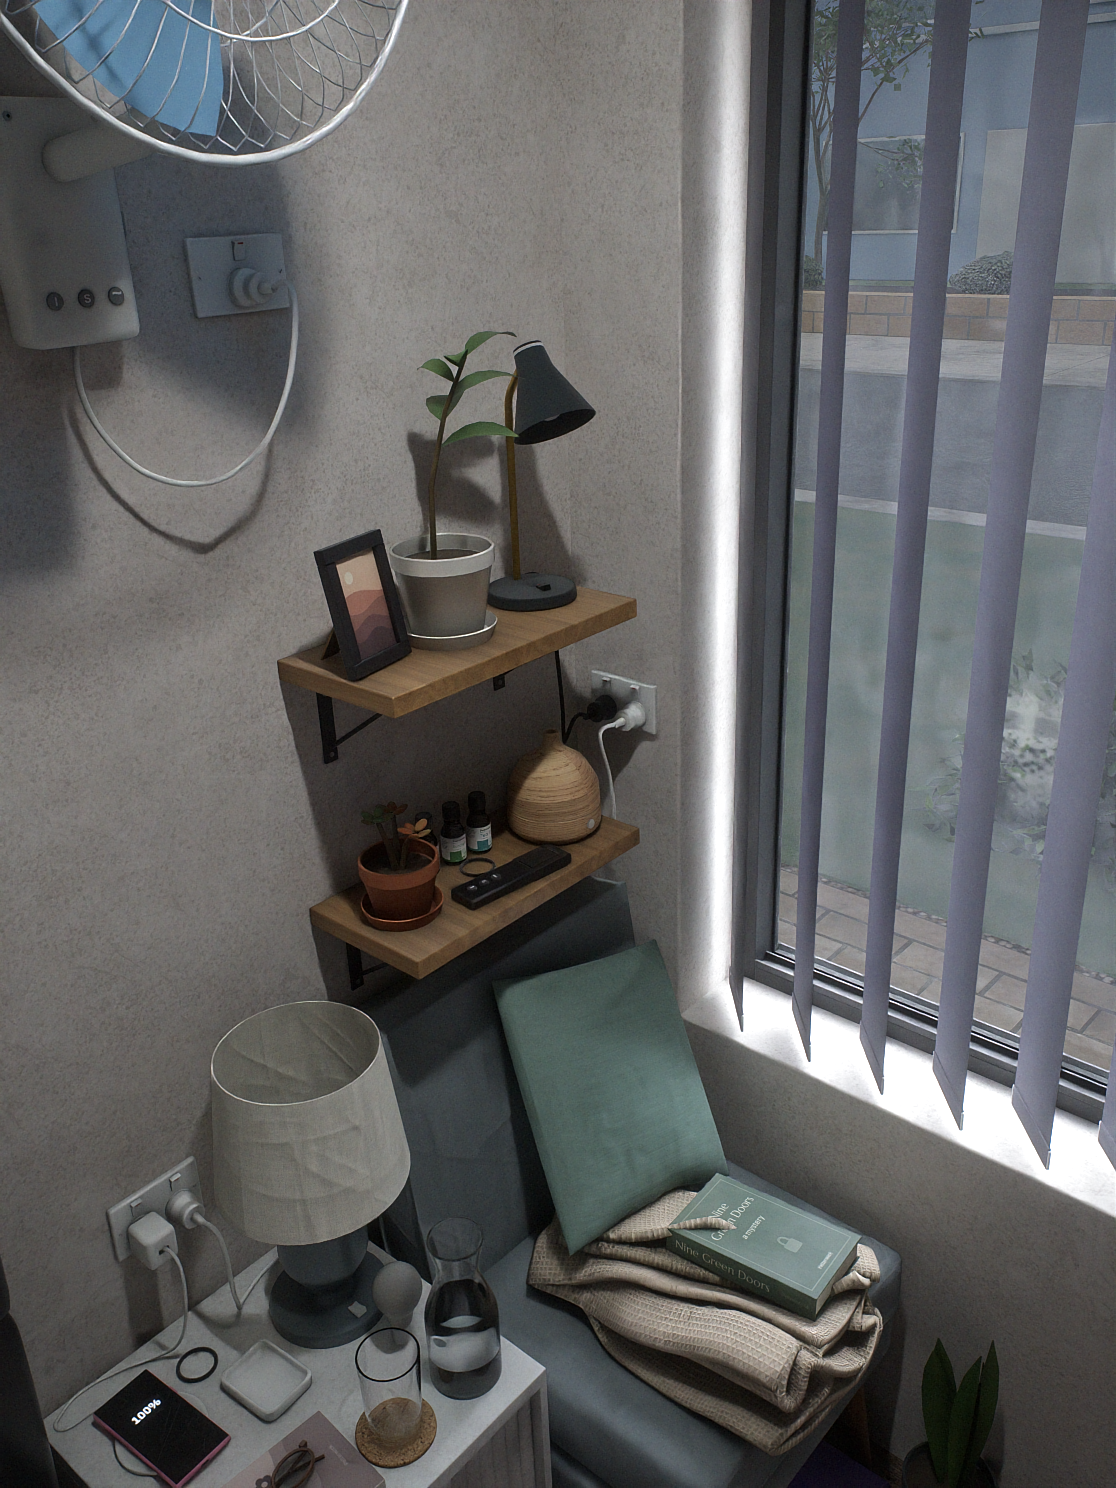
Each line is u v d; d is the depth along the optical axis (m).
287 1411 1.482
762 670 1.874
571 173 1.634
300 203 1.372
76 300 1.163
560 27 1.578
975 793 1.607
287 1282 1.630
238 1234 1.667
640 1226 1.707
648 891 1.965
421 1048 1.667
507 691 1.810
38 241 1.126
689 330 1.616
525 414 1.500
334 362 1.453
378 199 1.446
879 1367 1.969
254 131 1.312
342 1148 1.424
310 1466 1.386
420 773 1.716
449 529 1.649
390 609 1.459
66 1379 1.513
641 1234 1.687
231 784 1.484
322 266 1.411
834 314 1.523
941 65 1.370
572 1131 1.692
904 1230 1.844
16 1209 1.405
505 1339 1.559
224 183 1.300
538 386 1.500
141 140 0.912
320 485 1.478
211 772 1.459
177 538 1.354
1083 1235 1.645
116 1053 1.454
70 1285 1.484
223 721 1.454
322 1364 1.538
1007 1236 1.725
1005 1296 1.761
